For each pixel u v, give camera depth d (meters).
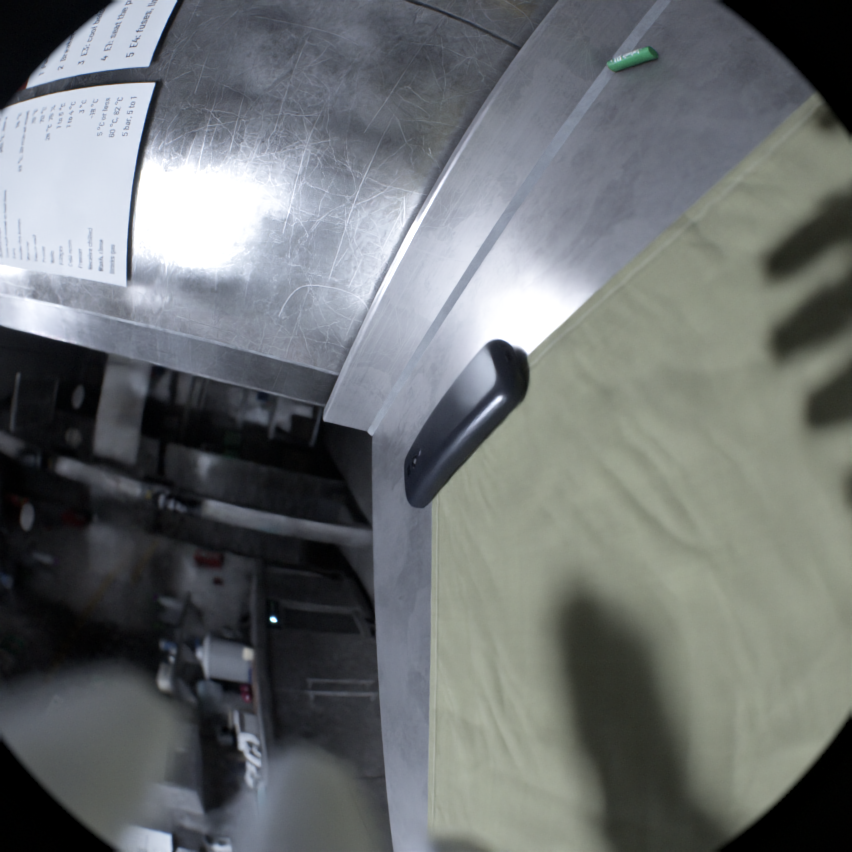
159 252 0.270
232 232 0.273
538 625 0.147
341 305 0.348
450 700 0.183
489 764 0.134
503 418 0.206
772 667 0.051
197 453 3.524
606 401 0.145
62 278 0.253
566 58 0.149
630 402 0.133
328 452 5.580
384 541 0.337
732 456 0.088
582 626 0.125
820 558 0.050
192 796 0.766
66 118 0.120
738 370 0.090
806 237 0.059
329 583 2.781
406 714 0.222
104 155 0.172
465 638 0.190
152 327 0.333
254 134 0.208
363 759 1.088
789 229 0.065
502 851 0.091
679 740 0.066
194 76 0.151
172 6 0.082
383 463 0.387
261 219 0.269
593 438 0.148
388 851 0.605
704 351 0.104
